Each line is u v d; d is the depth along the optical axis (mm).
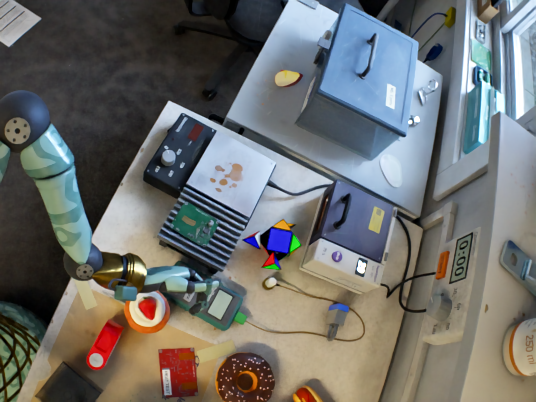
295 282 849
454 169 957
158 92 1799
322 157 965
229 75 1928
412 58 965
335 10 1332
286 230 802
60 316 703
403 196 994
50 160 478
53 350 677
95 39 1803
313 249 812
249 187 818
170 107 902
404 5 2167
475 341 363
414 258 946
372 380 822
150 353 727
